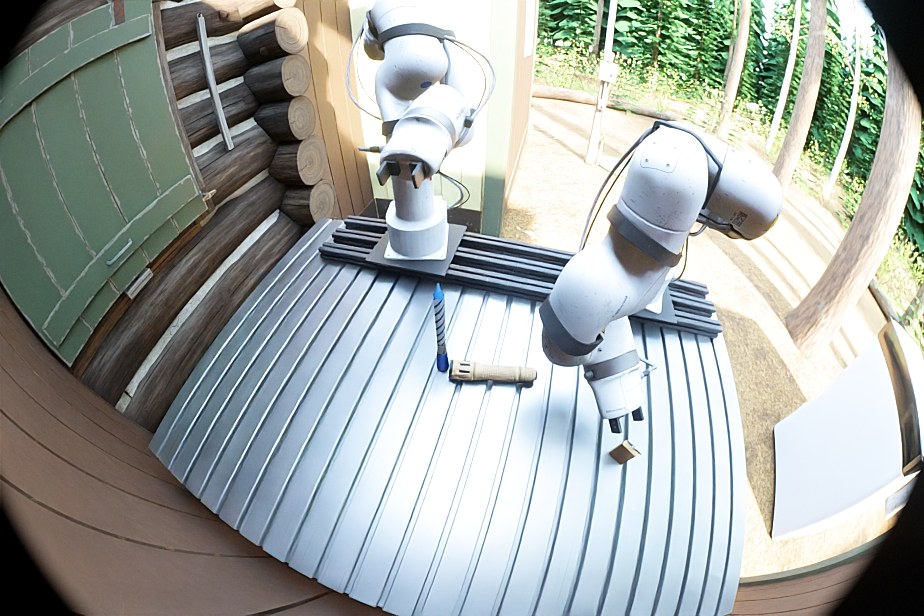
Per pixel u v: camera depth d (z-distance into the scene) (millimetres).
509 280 612
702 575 206
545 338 368
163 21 354
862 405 348
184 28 440
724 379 448
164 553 143
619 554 274
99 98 275
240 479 346
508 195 2371
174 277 731
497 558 294
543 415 453
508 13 1093
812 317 1187
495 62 1308
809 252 2221
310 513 329
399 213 597
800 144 2361
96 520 85
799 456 660
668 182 197
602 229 2229
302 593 265
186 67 534
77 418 219
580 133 4047
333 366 505
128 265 516
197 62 562
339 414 443
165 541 169
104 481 162
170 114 517
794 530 419
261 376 482
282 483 354
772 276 1870
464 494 361
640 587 227
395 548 304
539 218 2302
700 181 189
